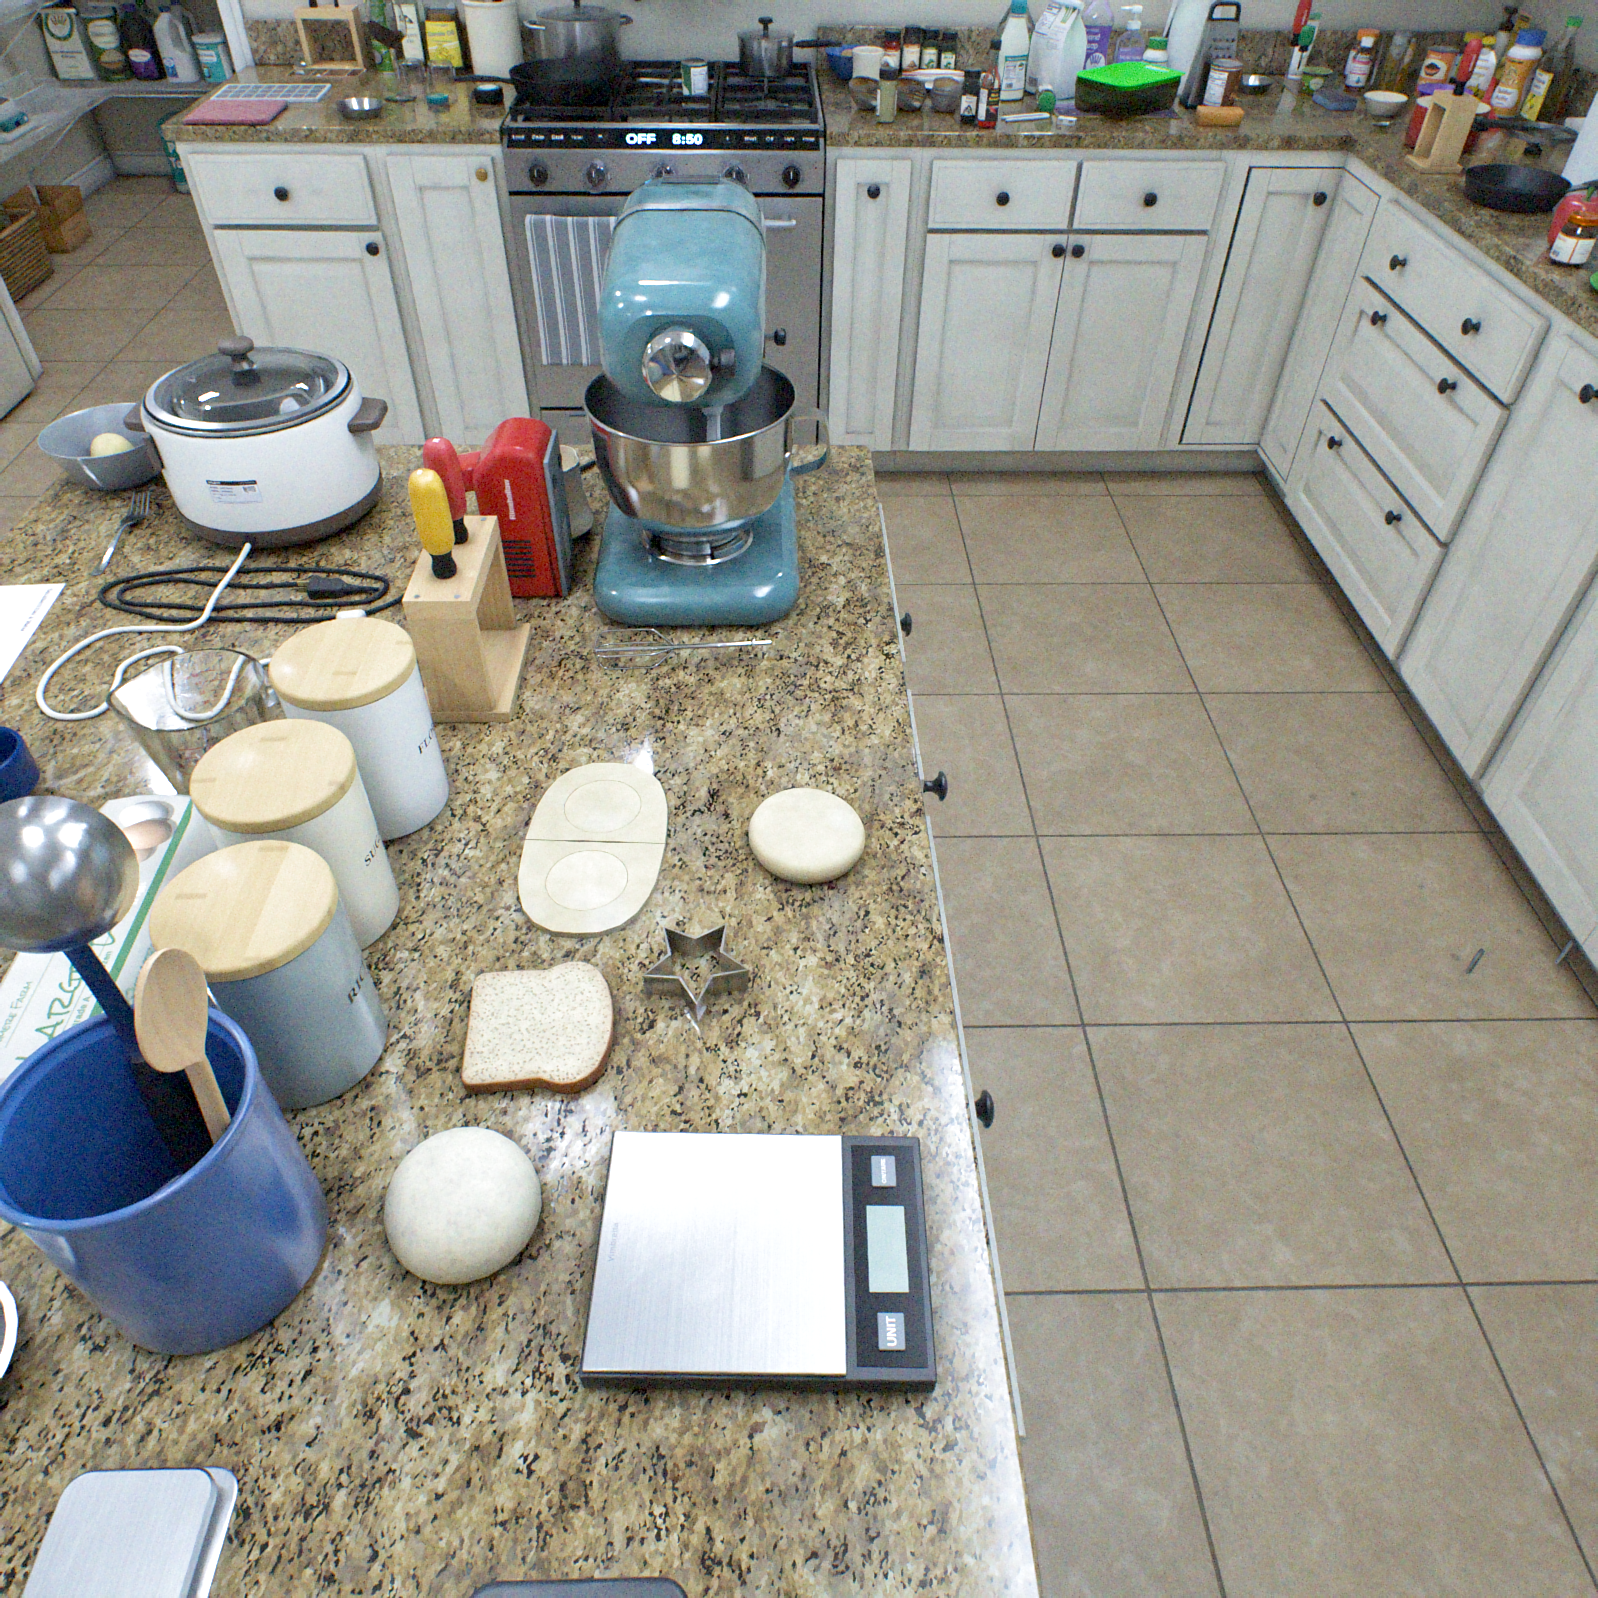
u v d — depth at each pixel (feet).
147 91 17.057
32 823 1.923
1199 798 7.899
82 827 1.962
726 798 3.484
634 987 2.968
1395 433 8.410
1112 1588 4.570
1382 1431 5.001
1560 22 9.753
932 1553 2.067
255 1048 2.513
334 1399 2.240
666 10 10.157
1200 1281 5.469
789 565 4.169
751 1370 2.213
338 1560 2.047
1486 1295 5.438
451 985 2.964
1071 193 9.254
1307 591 9.779
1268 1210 5.732
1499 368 7.187
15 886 1.904
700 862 3.290
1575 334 6.613
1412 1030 6.529
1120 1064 6.339
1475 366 7.429
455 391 10.242
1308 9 9.042
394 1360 2.294
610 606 4.057
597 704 3.802
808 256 9.470
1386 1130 6.065
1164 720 8.504
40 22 15.968
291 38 10.173
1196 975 6.792
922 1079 2.780
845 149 9.054
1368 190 8.868
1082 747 8.271
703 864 3.285
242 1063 2.172
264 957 2.350
